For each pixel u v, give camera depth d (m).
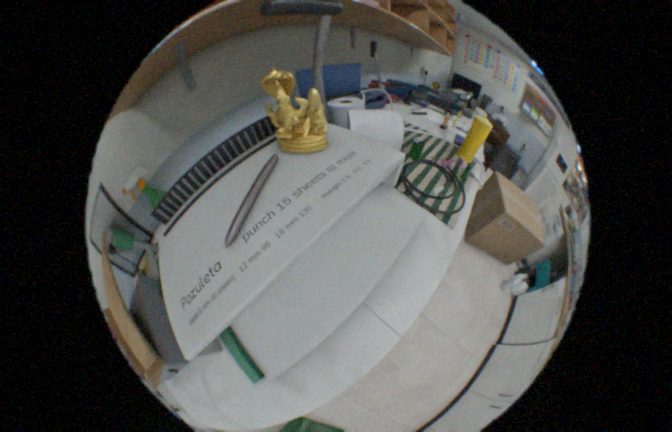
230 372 0.125
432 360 0.624
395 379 0.597
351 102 0.325
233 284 0.103
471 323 0.695
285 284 0.173
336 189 0.146
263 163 0.181
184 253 0.119
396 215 0.212
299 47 0.286
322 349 0.157
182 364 0.086
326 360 0.149
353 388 0.592
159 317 0.114
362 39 0.361
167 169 0.253
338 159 0.170
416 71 0.753
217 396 0.083
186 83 0.142
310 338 0.139
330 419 0.434
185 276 0.105
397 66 0.615
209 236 0.129
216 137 0.340
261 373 0.109
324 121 0.158
